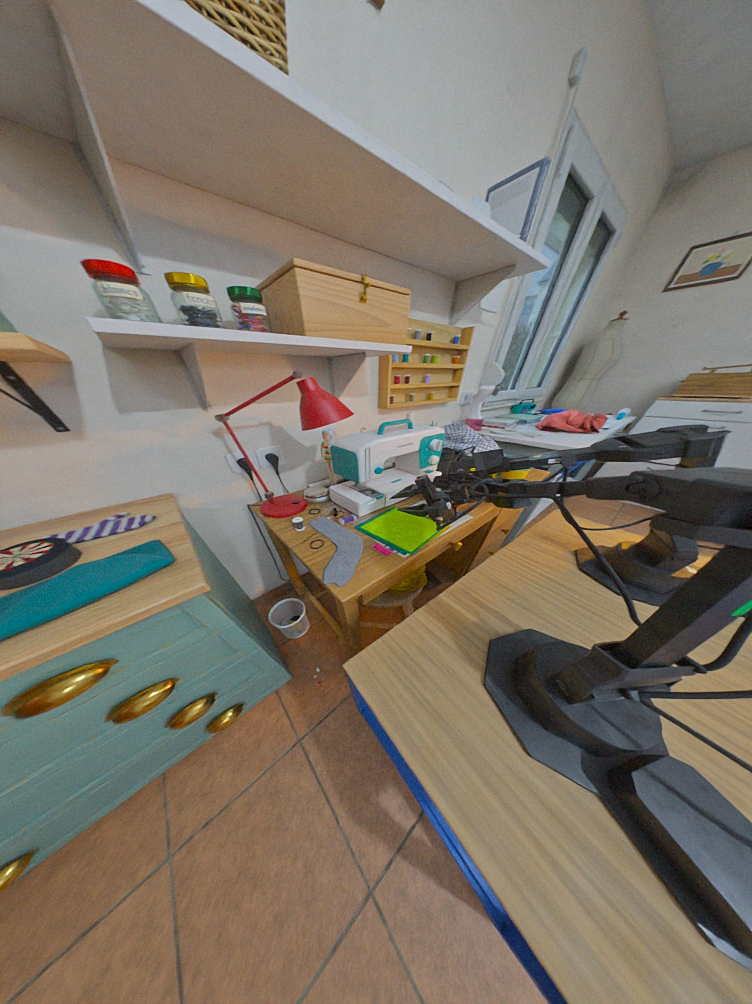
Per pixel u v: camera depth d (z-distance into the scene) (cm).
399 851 54.0
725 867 19.8
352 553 54.8
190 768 66.1
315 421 49.7
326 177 39.3
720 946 18.8
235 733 72.5
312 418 49.7
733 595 16.9
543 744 29.2
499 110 62.7
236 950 44.9
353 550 55.7
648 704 23.5
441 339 92.8
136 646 35.4
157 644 37.6
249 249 48.9
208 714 58.1
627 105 86.8
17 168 31.9
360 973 43.0
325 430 69.0
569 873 22.0
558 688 29.4
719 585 17.2
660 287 151.4
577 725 26.5
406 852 53.8
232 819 58.3
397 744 29.9
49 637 27.3
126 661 35.8
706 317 145.0
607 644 25.8
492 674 36.1
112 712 38.4
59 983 42.6
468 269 74.0
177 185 39.9
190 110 29.2
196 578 35.1
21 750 33.2
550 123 73.0
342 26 41.2
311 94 29.0
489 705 33.3
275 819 58.2
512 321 112.1
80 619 29.3
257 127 31.3
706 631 19.7
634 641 22.8
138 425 53.3
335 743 70.1
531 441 105.7
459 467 53.6
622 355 167.2
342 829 56.7
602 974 18.3
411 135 54.6
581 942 19.3
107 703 37.9
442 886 50.2
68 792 43.8
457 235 56.1
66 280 38.4
